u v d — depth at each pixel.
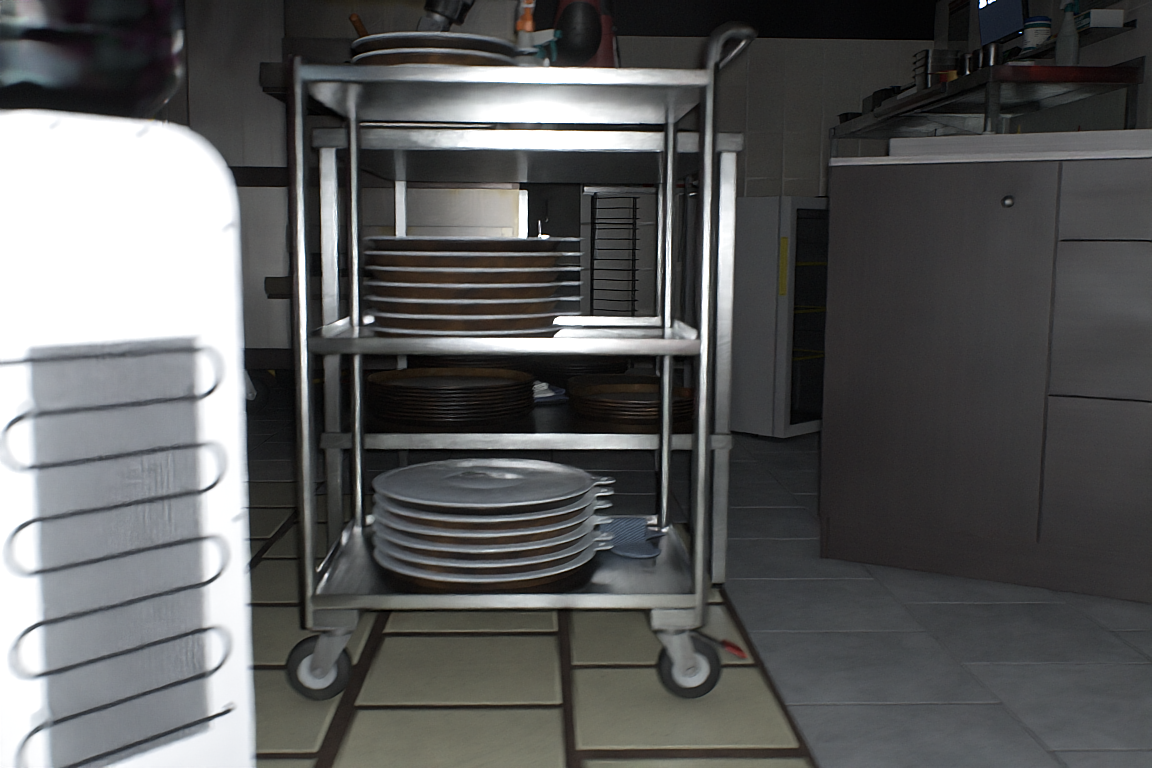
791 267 3.948
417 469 1.984
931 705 1.726
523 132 2.152
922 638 2.020
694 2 6.161
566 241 6.178
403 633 2.027
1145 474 2.180
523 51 1.876
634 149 2.163
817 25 6.197
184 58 6.108
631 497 3.123
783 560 2.512
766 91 6.228
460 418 2.297
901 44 6.221
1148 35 4.030
